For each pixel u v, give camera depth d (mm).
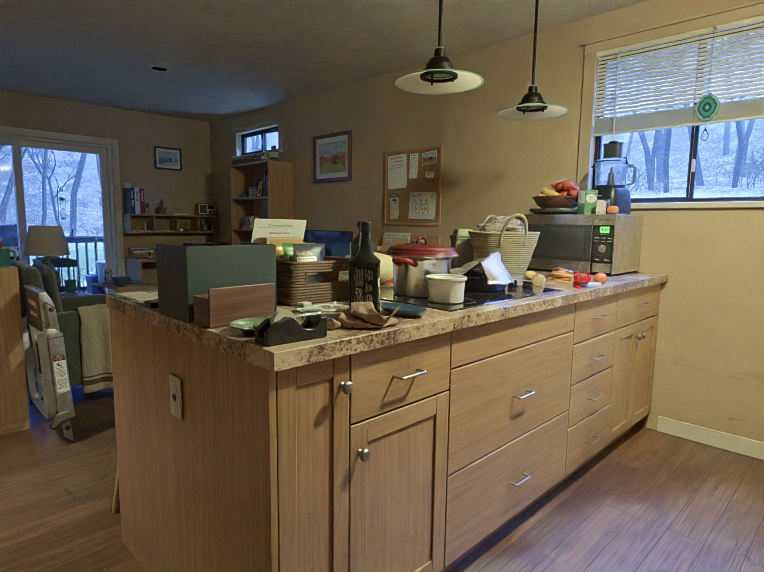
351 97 4596
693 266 2774
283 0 2888
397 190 4274
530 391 1855
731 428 2708
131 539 1803
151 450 1589
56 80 4633
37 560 1767
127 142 5853
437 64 2068
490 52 3555
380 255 2159
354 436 1260
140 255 5936
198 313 1294
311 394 1158
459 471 1609
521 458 1893
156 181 6125
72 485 2267
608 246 2673
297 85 4688
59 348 2585
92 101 5443
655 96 2832
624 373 2611
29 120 5179
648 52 2842
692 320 2799
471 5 2920
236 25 3268
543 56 3284
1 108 5010
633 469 2490
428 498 1516
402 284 1829
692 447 2748
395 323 1320
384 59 3907
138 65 4147
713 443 2763
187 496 1416
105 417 3049
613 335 2430
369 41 3523
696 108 2675
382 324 1289
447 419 1533
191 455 1375
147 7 3010
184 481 1423
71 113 5433
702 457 2630
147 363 1554
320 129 4944
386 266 2145
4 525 1966
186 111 5879
